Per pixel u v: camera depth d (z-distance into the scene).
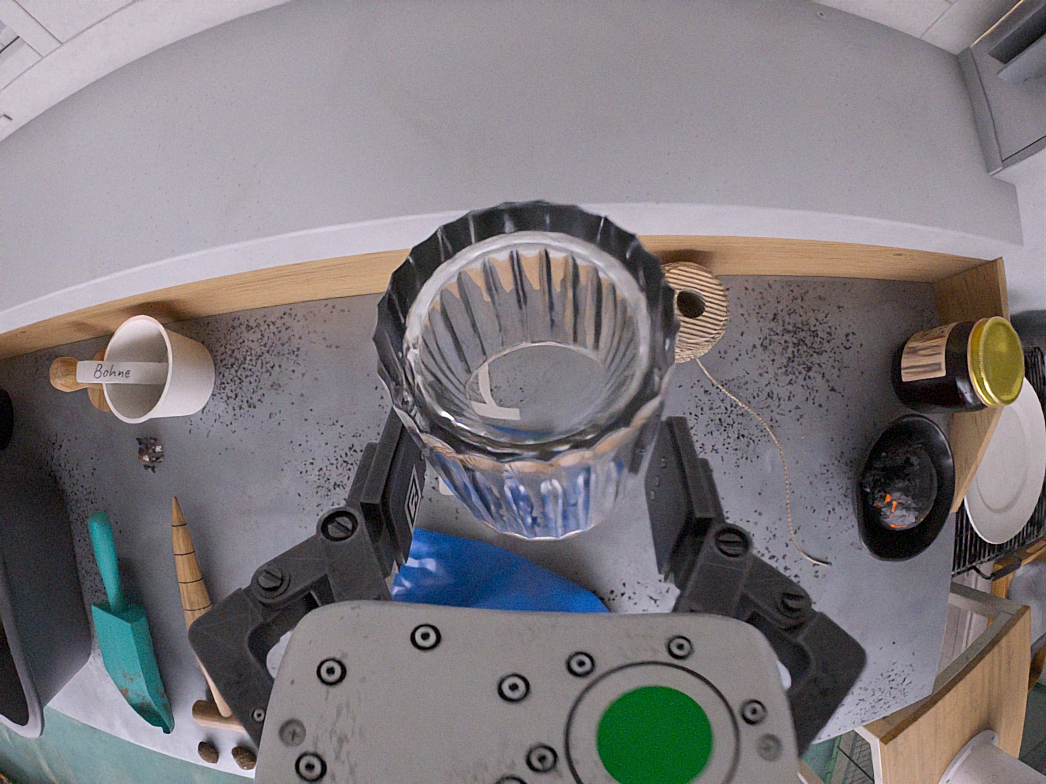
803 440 0.391
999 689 0.369
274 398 0.383
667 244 0.322
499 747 0.066
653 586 0.381
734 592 0.101
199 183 0.219
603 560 0.381
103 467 0.375
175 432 0.379
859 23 0.215
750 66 0.221
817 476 0.389
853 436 0.392
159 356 0.371
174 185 0.218
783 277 0.399
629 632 0.087
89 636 0.355
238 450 0.380
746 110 0.225
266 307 0.388
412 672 0.077
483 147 0.225
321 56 0.213
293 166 0.221
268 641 0.100
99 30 0.162
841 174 0.231
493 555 0.377
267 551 0.375
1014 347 0.275
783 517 0.386
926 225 0.236
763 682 0.077
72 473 0.373
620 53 0.219
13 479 0.295
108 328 0.362
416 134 0.222
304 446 0.382
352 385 0.385
